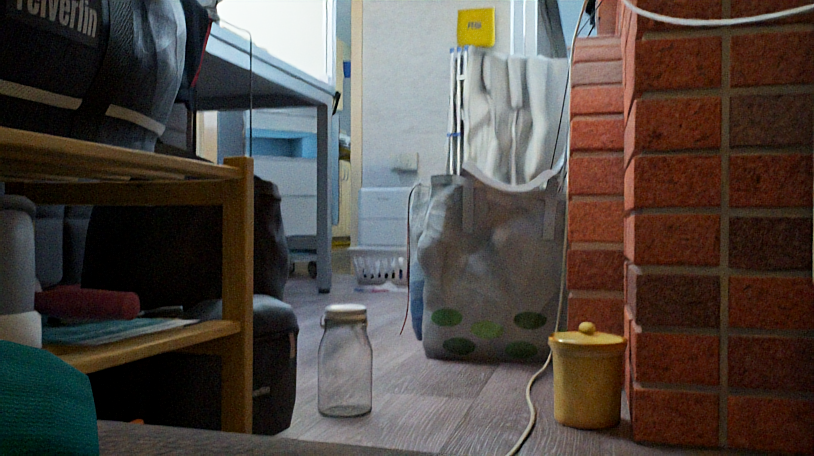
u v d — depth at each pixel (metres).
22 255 0.420
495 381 1.260
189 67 1.108
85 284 0.782
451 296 1.441
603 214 1.223
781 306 0.856
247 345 0.670
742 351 0.866
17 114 0.468
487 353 1.433
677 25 0.884
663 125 0.889
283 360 0.884
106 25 0.512
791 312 0.853
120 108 0.558
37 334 0.429
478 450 0.878
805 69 0.847
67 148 0.450
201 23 1.146
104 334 0.575
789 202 0.852
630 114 0.994
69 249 0.881
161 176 0.648
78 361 0.462
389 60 3.699
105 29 0.511
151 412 0.773
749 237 0.864
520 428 0.972
